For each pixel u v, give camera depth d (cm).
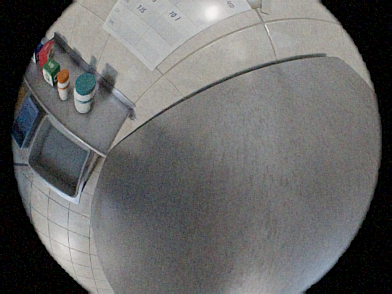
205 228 7.3
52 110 9.2
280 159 6.8
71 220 34.2
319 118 5.3
